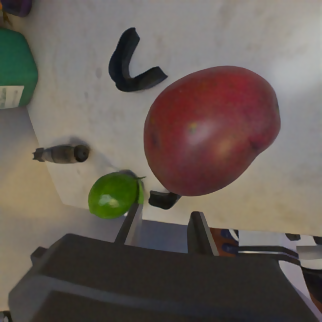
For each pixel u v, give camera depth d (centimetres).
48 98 31.7
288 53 8.9
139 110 18.0
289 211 11.8
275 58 9.3
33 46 29.1
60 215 52.6
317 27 8.0
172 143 8.3
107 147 23.9
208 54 11.8
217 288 5.2
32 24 26.5
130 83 17.2
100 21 16.9
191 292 5.0
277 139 10.9
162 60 14.3
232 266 6.1
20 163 45.7
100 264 5.7
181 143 8.0
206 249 8.5
